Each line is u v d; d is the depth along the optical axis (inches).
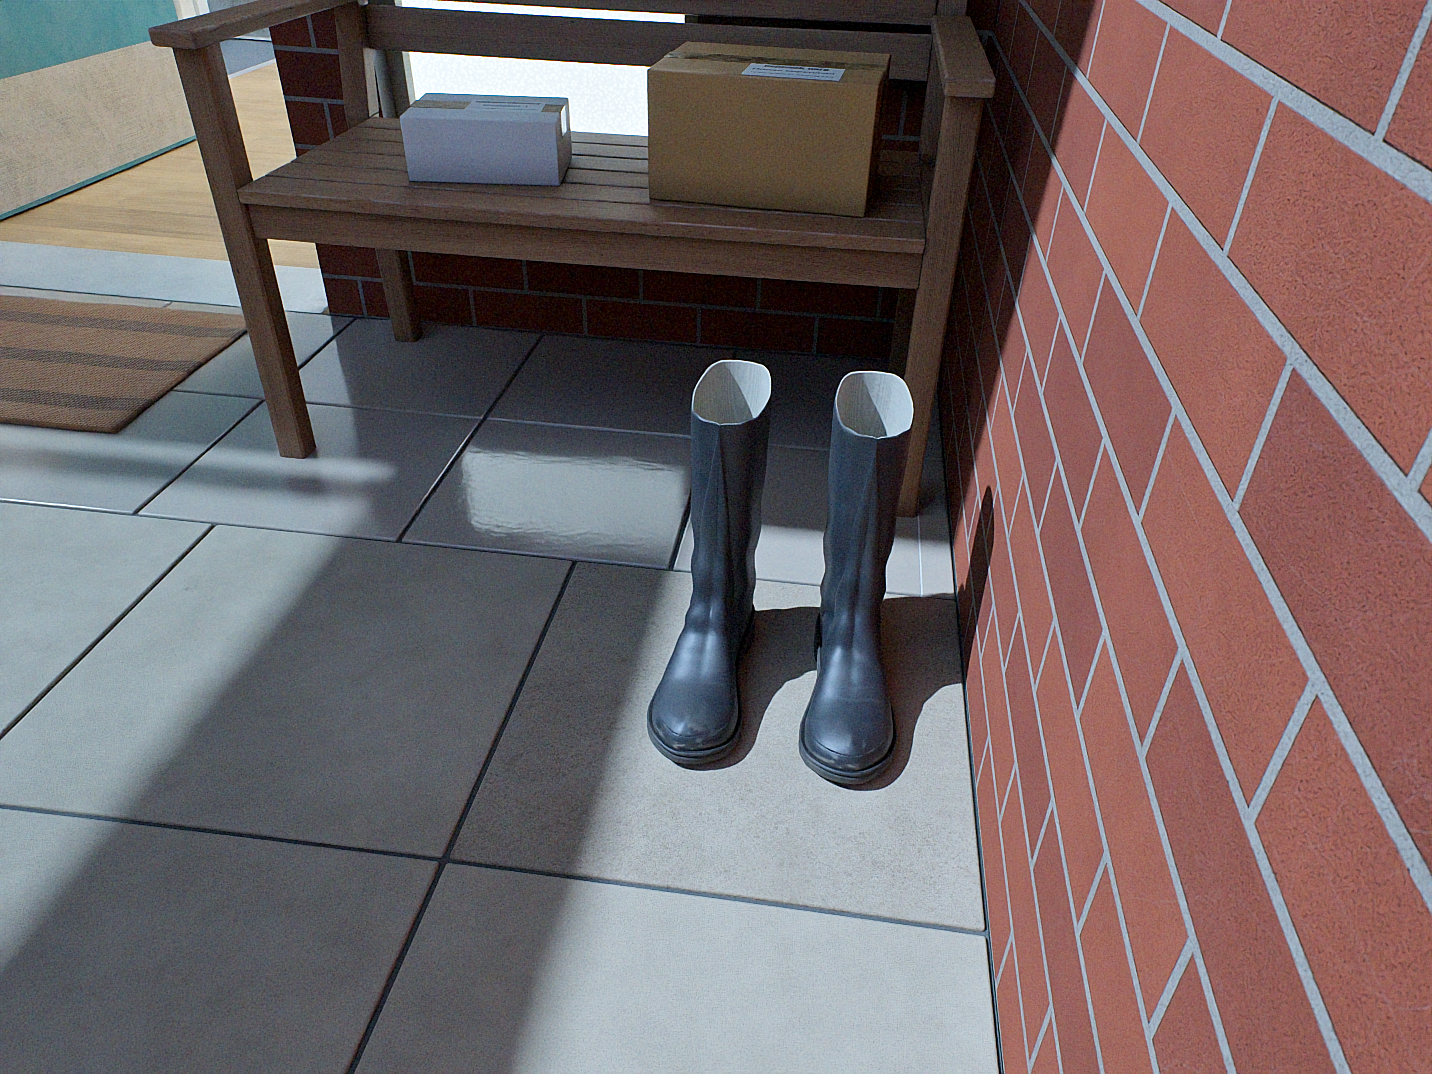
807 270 55.45
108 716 47.40
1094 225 33.64
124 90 116.68
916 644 52.95
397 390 75.22
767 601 55.60
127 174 117.12
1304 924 15.82
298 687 49.21
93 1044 34.97
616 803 43.79
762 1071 34.57
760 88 53.14
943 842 42.56
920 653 52.37
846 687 46.49
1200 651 20.88
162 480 64.17
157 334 81.44
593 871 40.92
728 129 54.59
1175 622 22.45
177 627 52.64
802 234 53.68
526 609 54.51
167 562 57.18
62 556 57.41
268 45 183.88
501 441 69.39
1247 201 20.92
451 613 54.08
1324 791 15.57
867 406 46.77
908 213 56.59
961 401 63.41
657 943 38.37
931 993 37.04
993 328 53.29
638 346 82.83
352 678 49.80
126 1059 34.56
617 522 61.61
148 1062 34.49
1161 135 27.32
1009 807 37.67
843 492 44.44
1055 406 36.58
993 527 47.02
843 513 44.96
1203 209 23.44
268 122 138.98
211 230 102.69
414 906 39.45
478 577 56.73
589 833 42.45
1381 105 16.06
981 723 45.13
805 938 38.70
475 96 61.58
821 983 37.23
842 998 36.78
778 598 55.85
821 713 45.91
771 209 56.48
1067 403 34.77
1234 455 20.16
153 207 107.90
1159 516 24.19
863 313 79.84
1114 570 27.36
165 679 49.48
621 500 63.65
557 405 73.96
